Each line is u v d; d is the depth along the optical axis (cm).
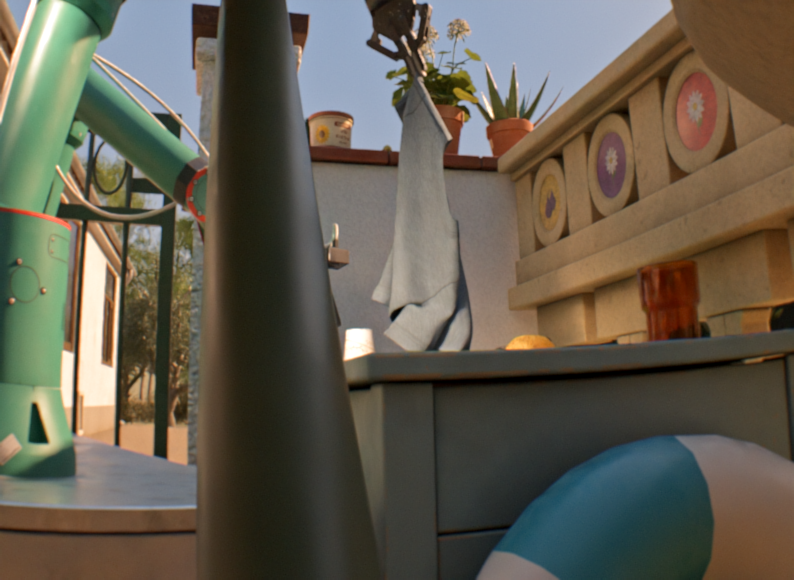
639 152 121.7
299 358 9.6
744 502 52.7
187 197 112.7
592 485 53.3
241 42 18.6
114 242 1047.8
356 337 109.0
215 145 15.3
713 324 100.6
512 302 160.5
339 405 9.5
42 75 82.8
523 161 163.4
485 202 172.1
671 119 113.2
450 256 109.2
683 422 67.1
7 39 457.6
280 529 7.4
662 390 67.6
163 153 115.2
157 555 46.7
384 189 166.7
